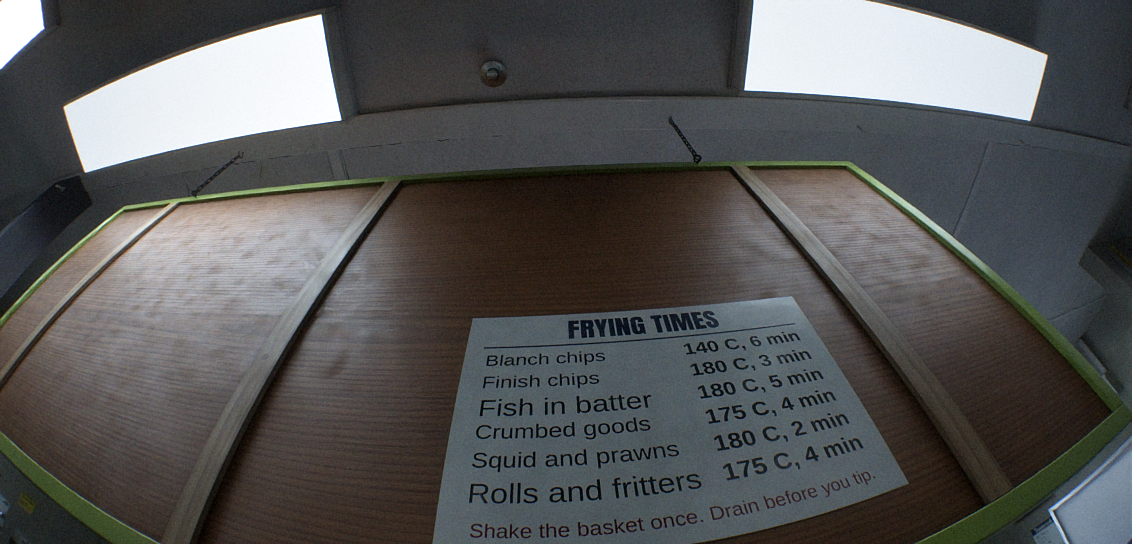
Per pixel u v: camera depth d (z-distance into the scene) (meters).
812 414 0.390
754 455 0.355
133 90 0.724
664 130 1.231
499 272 0.618
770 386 0.428
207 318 0.486
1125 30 0.926
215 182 1.127
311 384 0.412
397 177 0.918
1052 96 1.111
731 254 0.659
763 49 0.918
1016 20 0.948
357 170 1.188
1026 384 0.370
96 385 0.319
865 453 0.341
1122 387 2.104
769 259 0.645
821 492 0.312
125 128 0.771
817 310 0.535
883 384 0.414
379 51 0.899
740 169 0.944
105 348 0.382
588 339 0.499
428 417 0.392
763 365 0.456
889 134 1.301
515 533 0.293
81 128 0.717
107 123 0.743
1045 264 1.890
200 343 0.439
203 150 1.049
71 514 0.148
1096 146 1.417
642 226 0.737
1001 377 0.389
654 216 0.769
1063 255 1.887
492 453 0.361
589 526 0.301
